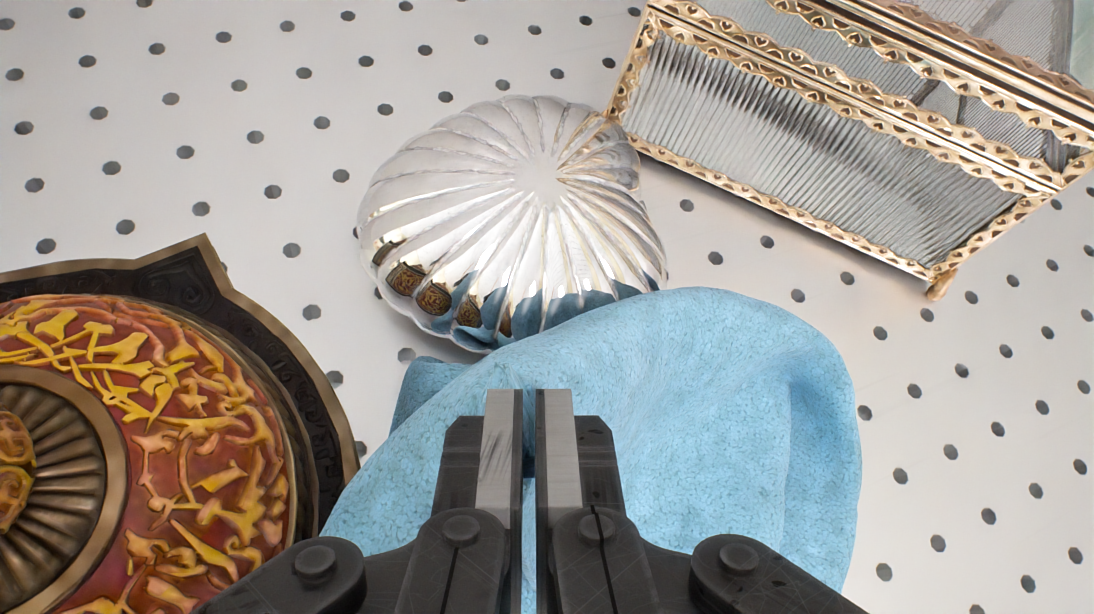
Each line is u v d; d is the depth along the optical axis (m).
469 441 0.133
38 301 0.162
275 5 0.312
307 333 0.256
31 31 0.286
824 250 0.310
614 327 0.192
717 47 0.252
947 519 0.270
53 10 0.291
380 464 0.166
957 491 0.275
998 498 0.277
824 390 0.251
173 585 0.139
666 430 0.239
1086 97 0.221
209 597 0.144
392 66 0.310
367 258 0.244
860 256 0.313
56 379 0.143
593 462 0.128
